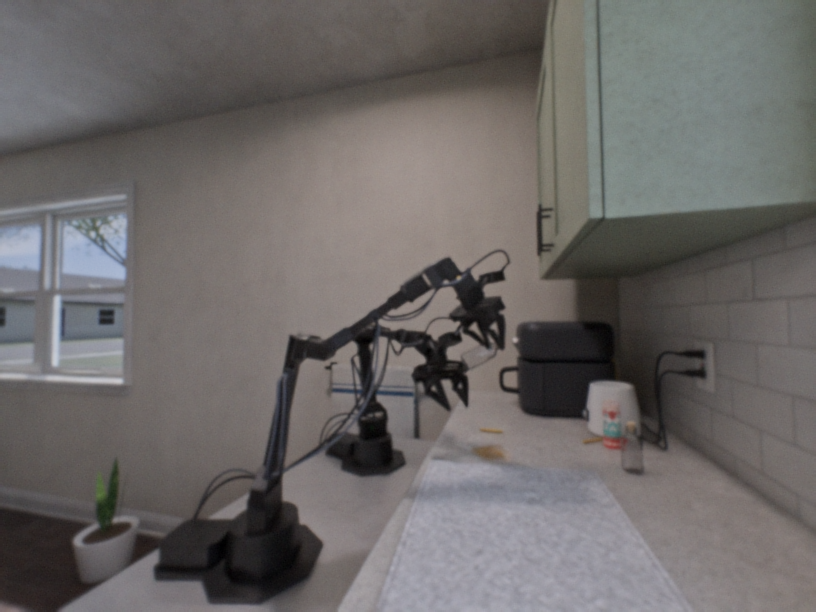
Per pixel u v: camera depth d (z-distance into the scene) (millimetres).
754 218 511
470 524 525
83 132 2145
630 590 397
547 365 1094
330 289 1737
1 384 2344
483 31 1417
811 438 513
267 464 612
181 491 1936
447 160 1602
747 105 459
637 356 1196
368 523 776
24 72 1629
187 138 2013
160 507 1970
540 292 1475
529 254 1492
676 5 485
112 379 2146
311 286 1766
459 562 444
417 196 1634
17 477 2289
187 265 1981
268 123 1869
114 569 1642
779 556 457
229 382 1877
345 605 384
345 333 654
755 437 629
